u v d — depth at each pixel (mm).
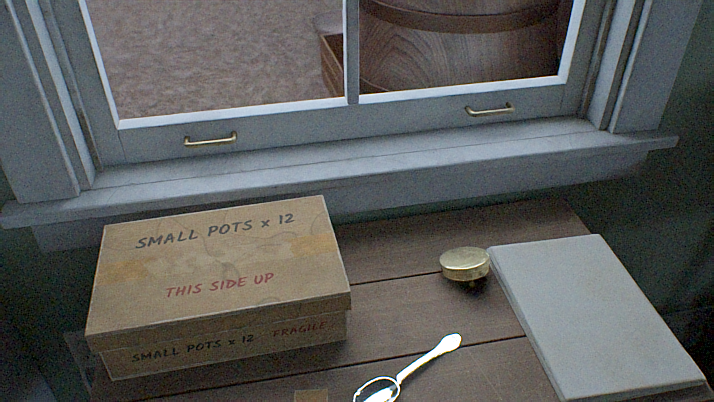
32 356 1162
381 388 791
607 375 781
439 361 828
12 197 936
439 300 919
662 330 840
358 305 913
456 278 922
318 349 847
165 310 768
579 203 1189
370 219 1109
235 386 799
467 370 815
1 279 1032
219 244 869
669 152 1150
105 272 825
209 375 814
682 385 779
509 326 876
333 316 823
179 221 913
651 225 1273
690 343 1582
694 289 1454
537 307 878
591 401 763
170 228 900
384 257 999
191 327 767
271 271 823
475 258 934
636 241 1297
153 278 815
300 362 830
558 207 1100
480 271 915
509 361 826
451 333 867
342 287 797
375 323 884
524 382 798
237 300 781
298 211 929
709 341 1476
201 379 809
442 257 958
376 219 1112
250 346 824
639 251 1320
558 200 1117
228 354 825
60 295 1079
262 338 819
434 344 852
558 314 866
